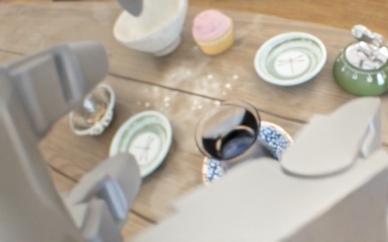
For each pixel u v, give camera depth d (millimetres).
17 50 433
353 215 54
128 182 122
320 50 411
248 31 448
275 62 412
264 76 383
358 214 56
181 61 418
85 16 470
